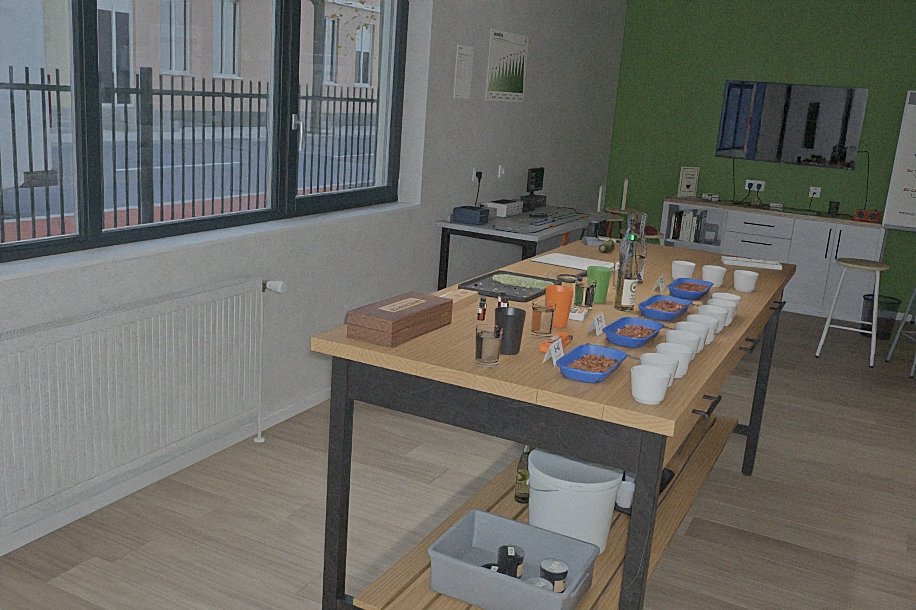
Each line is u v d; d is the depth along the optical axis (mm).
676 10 7449
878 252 6670
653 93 7663
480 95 5354
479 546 2596
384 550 3011
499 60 5492
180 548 2927
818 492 3736
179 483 3383
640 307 2571
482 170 5567
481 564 2507
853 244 6739
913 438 4459
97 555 2849
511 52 5632
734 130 7324
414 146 4855
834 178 7126
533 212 5809
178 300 3192
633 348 2248
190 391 3340
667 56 7552
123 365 3011
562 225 5325
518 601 2243
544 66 6190
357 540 3063
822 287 6898
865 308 6443
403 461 3732
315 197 4220
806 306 7025
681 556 3121
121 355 2997
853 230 6721
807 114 7047
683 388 1961
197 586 2720
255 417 3891
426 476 3606
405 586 2387
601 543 2600
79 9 2892
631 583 1921
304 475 3531
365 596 2316
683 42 7470
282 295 3913
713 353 2257
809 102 7024
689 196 7502
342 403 2196
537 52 6033
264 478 3479
